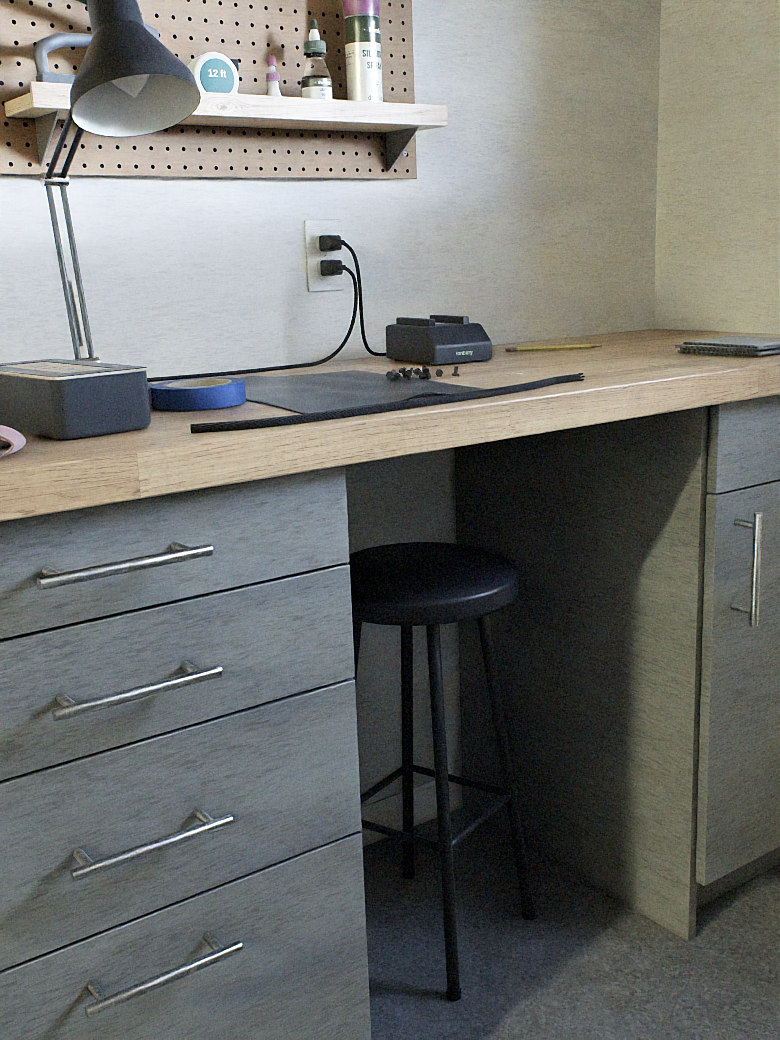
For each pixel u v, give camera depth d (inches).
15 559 39.86
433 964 68.07
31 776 41.60
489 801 83.92
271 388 58.06
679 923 69.79
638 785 70.71
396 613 60.46
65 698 41.15
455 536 82.68
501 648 79.71
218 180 67.01
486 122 77.94
